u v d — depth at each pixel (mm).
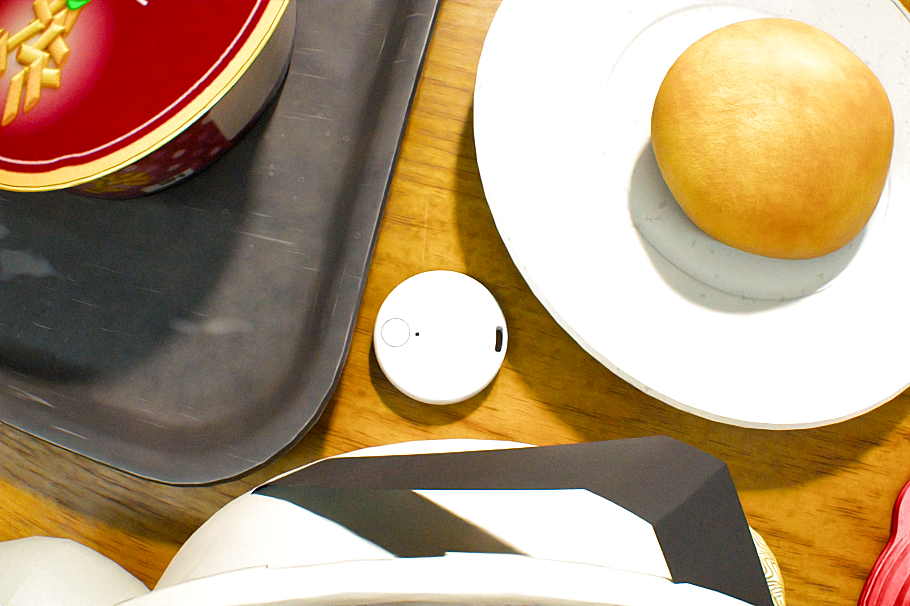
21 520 214
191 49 185
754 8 242
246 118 221
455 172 236
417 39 222
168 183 222
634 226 226
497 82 223
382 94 222
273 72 219
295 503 74
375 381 224
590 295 212
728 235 205
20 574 148
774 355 212
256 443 199
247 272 227
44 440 199
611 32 237
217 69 184
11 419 200
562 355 225
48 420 201
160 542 214
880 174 204
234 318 224
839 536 212
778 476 216
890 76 232
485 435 220
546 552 61
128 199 232
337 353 203
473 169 236
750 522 214
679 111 204
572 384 223
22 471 218
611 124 233
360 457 79
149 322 224
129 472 197
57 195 233
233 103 204
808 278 223
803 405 203
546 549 62
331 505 72
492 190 214
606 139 232
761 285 223
